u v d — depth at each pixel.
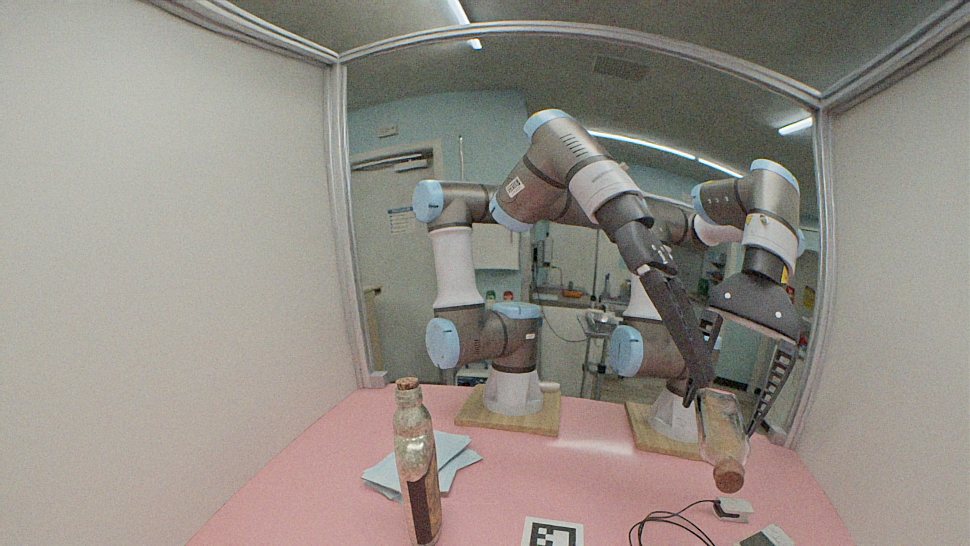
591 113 1.224
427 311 2.405
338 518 0.481
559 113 0.180
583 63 0.557
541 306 2.135
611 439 0.617
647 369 0.504
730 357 3.262
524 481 0.525
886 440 0.264
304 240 0.538
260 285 0.481
